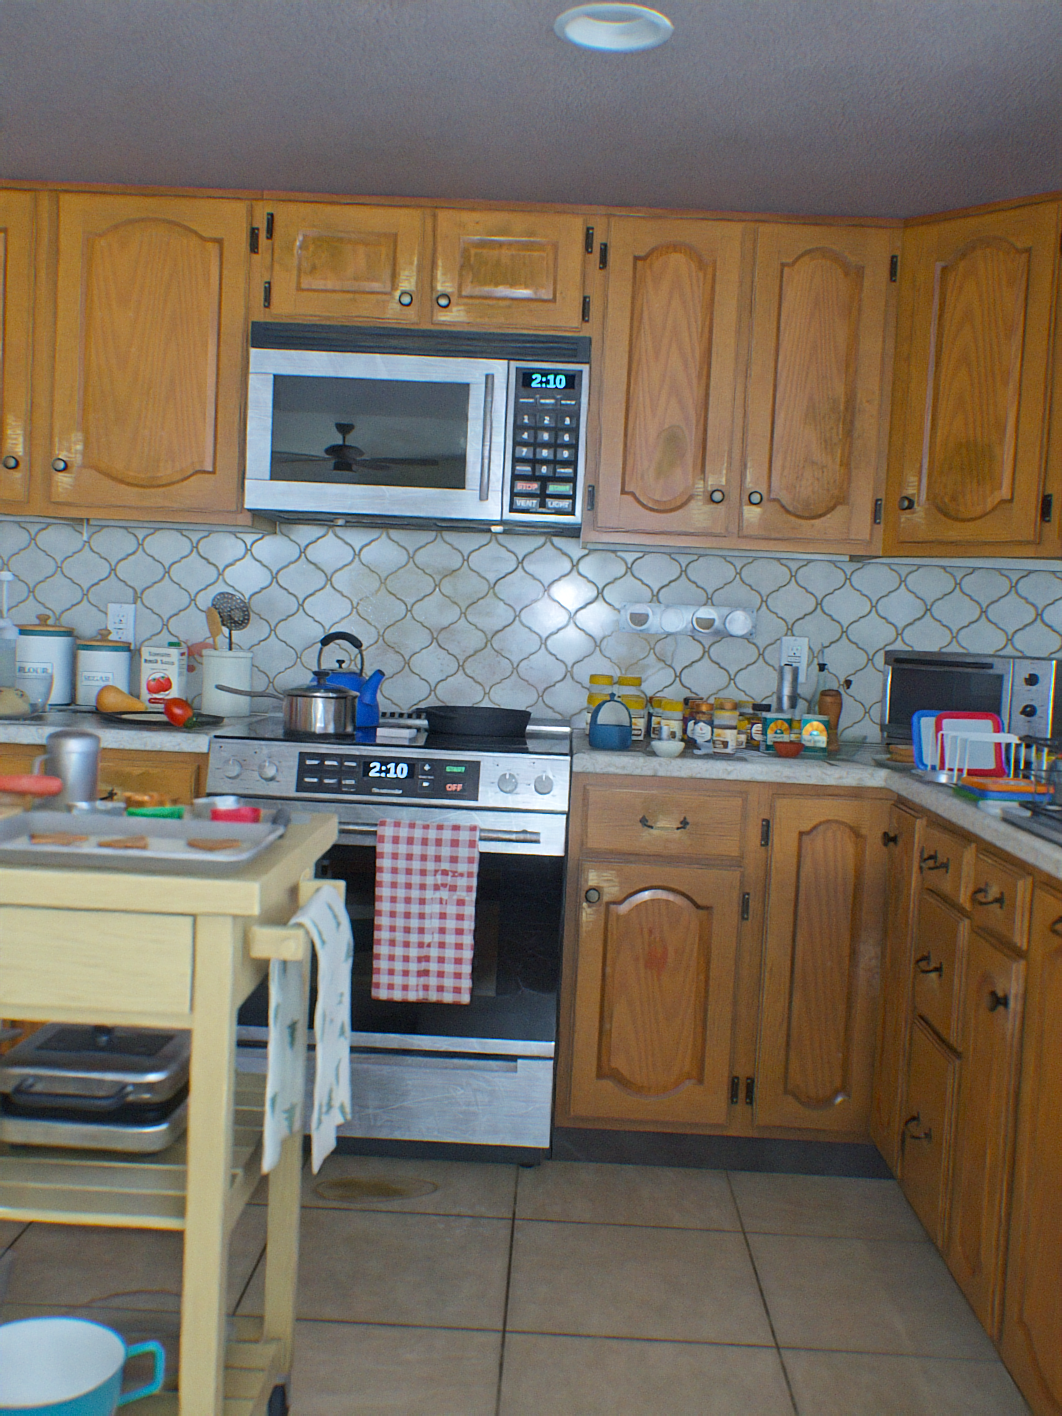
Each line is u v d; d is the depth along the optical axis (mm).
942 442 3220
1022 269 3084
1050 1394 1972
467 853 2968
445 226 3310
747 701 3566
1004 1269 2222
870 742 3680
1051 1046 2023
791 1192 3112
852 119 2688
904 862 2918
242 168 3176
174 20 2383
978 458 3158
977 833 2367
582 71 2516
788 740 3326
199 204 3319
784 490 3333
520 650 3684
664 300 3312
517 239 3310
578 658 3683
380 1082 3096
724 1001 3099
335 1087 1832
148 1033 1893
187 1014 1588
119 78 2662
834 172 3003
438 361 3245
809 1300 2617
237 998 1669
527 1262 2713
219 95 2725
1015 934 2199
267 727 3323
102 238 3336
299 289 3330
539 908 3061
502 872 3058
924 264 3246
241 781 3052
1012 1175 2216
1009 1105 2208
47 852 1582
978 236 3151
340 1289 2570
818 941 3089
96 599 3700
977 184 3038
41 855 1585
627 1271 2696
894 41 2325
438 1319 2479
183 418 3353
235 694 3281
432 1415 2184
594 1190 3070
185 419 3353
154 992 1575
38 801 2068
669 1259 2756
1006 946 2279
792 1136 3135
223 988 1577
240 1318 2123
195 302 3336
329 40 2434
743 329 3330
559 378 3240
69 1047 1813
